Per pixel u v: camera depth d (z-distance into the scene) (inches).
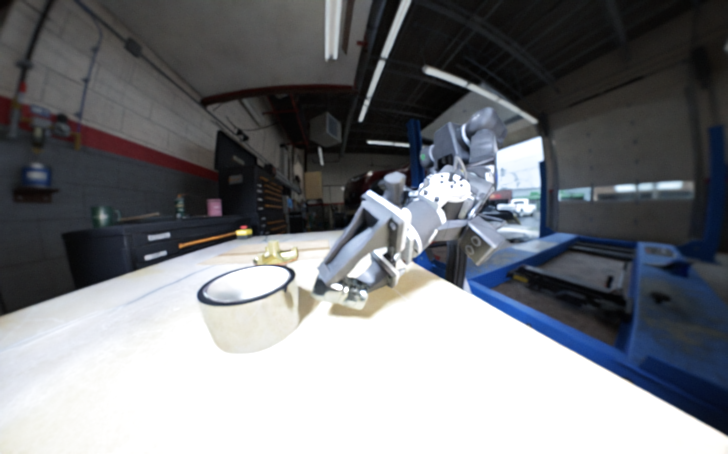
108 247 9.15
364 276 7.59
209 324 3.81
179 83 31.79
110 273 9.32
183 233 19.53
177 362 2.90
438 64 125.63
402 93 183.50
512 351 3.23
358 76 126.92
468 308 6.03
